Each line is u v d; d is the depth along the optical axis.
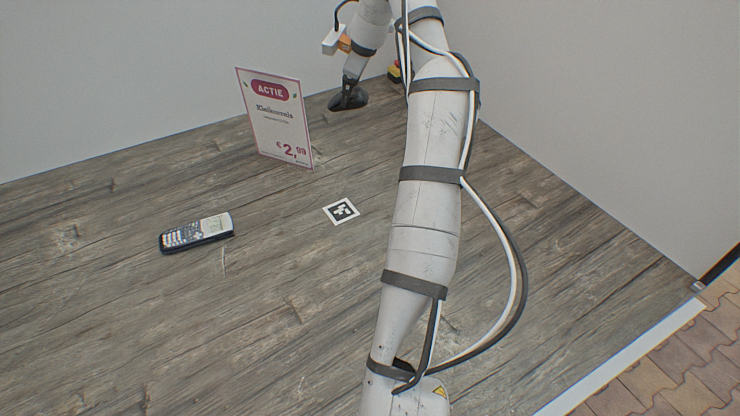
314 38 1.416
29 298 0.928
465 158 0.488
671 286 0.929
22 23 1.002
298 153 1.211
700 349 1.736
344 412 0.746
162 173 1.238
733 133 0.773
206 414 0.746
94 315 0.895
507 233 0.447
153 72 1.226
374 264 0.984
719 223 0.854
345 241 1.037
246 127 1.409
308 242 1.036
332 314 0.890
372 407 0.447
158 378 0.794
